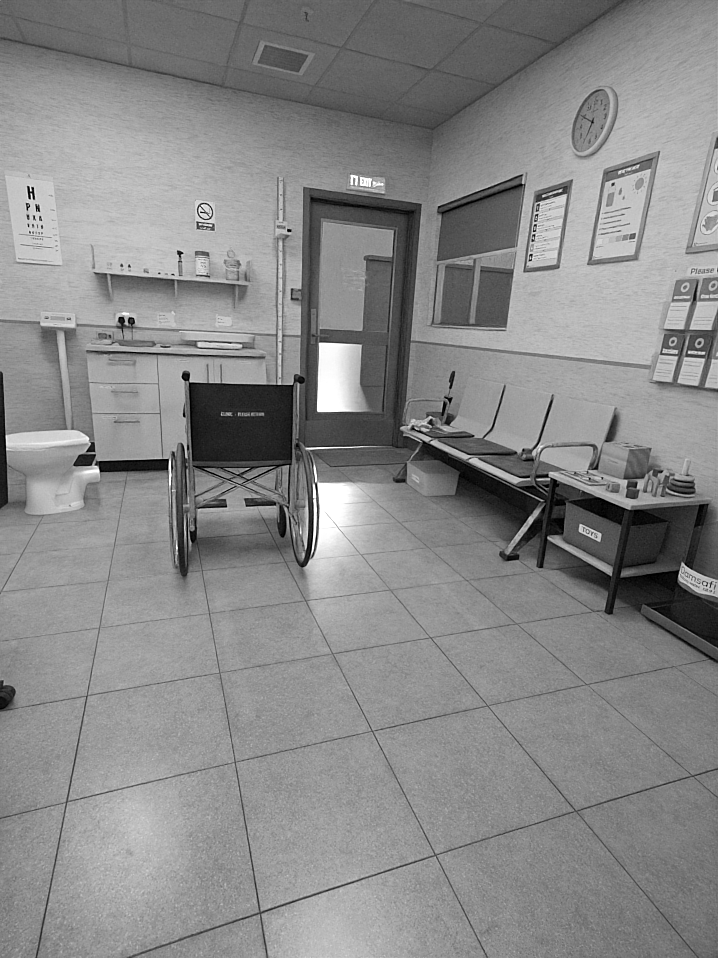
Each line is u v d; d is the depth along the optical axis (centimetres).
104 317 407.3
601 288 289.2
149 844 121.8
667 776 148.8
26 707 160.8
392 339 497.3
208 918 107.9
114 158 382.3
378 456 483.8
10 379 398.5
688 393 245.0
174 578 241.9
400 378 505.2
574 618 227.2
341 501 358.2
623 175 272.9
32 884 112.9
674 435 252.4
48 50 355.4
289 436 241.9
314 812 131.4
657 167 255.5
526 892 116.2
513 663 194.0
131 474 391.6
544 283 330.7
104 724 155.5
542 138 327.5
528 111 338.5
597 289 291.7
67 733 151.8
